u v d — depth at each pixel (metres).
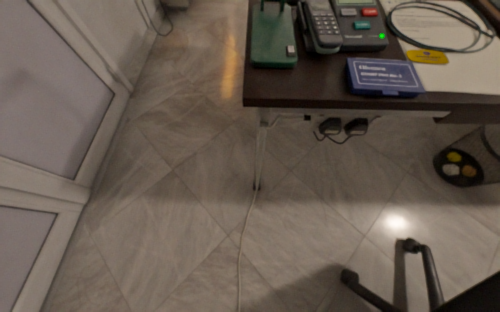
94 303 0.773
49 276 0.784
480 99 0.318
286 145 1.114
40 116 0.753
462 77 0.341
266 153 1.089
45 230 0.781
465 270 0.833
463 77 0.341
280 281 0.810
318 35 0.335
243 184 1.005
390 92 0.304
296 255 0.855
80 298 0.780
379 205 0.959
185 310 0.764
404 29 0.408
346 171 1.042
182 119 1.196
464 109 0.330
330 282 0.810
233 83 1.342
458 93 0.324
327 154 1.089
